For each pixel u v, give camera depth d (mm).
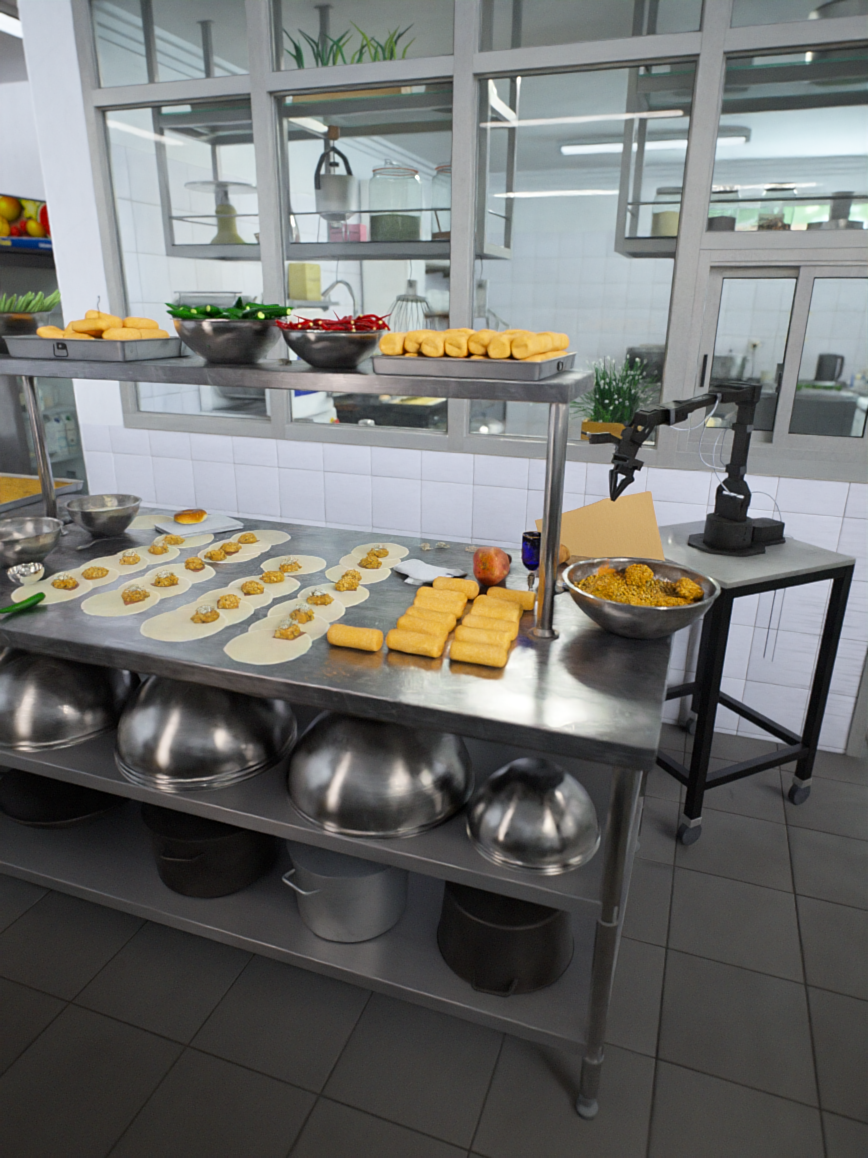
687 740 2675
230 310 1594
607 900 1252
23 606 1569
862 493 2333
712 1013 1639
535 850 1318
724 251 2251
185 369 1544
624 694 1261
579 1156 1360
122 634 1465
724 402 1962
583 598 1434
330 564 1875
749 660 2613
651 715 1197
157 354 1731
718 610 1913
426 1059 1531
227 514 3146
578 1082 1490
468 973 1485
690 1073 1510
